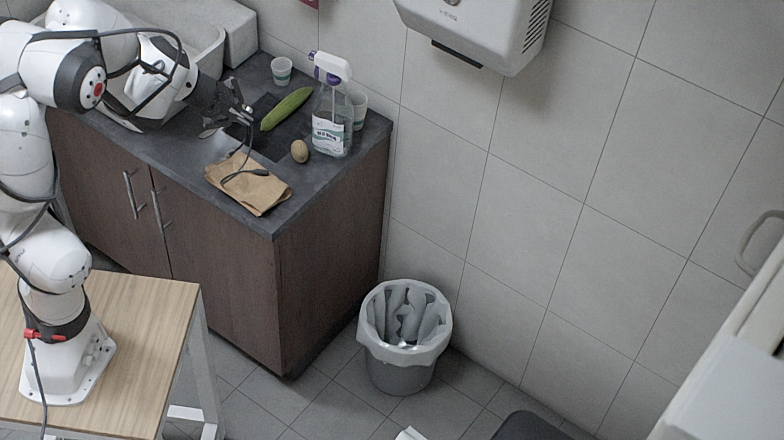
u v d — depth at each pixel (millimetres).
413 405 2681
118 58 1585
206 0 2341
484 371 2746
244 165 2167
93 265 2959
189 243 2410
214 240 2305
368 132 2253
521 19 1652
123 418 1846
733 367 688
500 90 1985
